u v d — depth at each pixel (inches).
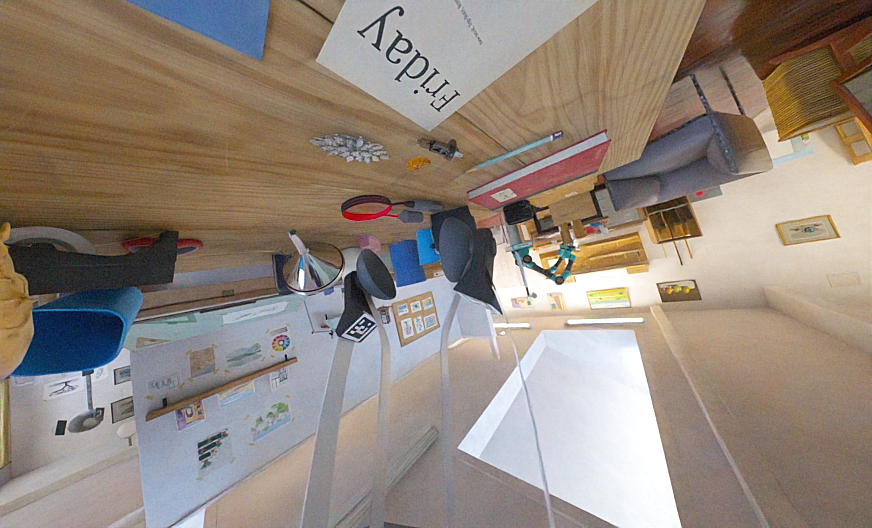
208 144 5.73
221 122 5.19
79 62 3.37
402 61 4.77
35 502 93.06
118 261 7.84
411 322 125.40
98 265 7.43
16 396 125.39
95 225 8.01
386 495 64.53
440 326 142.56
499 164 11.59
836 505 38.22
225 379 65.48
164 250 9.04
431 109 6.46
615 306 163.42
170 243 9.26
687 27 5.38
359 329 4.69
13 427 122.37
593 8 4.47
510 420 102.67
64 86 3.62
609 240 163.42
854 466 42.75
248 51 3.84
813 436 50.20
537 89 6.60
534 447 90.80
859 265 94.71
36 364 6.61
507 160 11.31
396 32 4.14
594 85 6.92
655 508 72.77
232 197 8.60
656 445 96.20
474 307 146.82
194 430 58.18
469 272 3.85
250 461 64.44
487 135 8.83
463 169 11.25
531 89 6.55
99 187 6.18
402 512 58.42
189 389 59.57
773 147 106.88
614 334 136.84
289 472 82.02
